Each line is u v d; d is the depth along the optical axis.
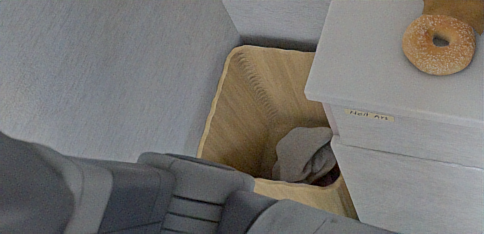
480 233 1.211
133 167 0.447
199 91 1.359
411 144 0.881
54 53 0.905
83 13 0.951
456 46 0.778
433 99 0.777
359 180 1.064
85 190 0.347
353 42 0.812
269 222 0.453
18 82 0.849
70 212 0.318
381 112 0.805
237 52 1.415
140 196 0.424
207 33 1.351
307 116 1.671
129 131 1.122
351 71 0.794
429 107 0.772
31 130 0.887
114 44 1.037
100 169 0.371
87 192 0.350
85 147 1.009
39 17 0.866
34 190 0.303
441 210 1.127
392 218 1.236
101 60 1.011
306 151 1.529
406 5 0.835
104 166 0.394
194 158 0.529
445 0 0.808
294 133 1.621
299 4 1.347
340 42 0.812
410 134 0.850
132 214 0.419
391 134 0.863
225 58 1.460
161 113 1.218
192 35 1.288
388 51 0.806
